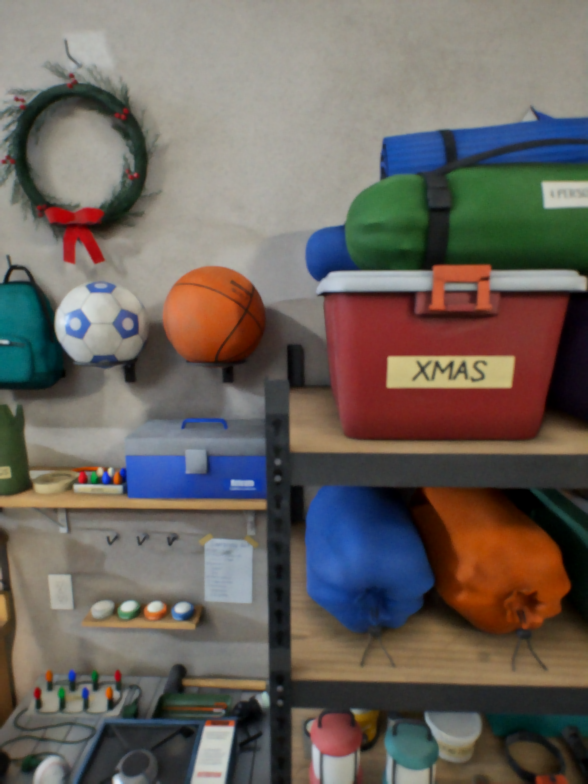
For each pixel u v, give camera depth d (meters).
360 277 0.708
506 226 0.737
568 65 1.177
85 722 1.318
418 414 0.774
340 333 0.758
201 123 1.231
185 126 1.233
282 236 1.271
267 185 1.251
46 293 1.320
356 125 1.218
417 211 0.736
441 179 0.745
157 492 1.172
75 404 1.372
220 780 1.059
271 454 0.723
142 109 1.230
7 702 1.491
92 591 1.472
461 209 0.733
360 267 0.839
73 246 1.230
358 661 0.834
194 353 1.099
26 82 1.229
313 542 0.953
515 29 1.168
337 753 0.900
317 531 0.970
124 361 1.159
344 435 0.821
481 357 0.747
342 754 0.900
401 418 0.776
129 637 1.495
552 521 1.041
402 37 1.180
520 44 1.173
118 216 1.220
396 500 1.061
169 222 1.276
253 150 1.237
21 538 1.450
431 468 0.720
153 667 1.510
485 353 0.746
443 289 0.700
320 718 0.936
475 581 0.854
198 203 1.265
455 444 0.766
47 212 1.193
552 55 1.174
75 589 1.473
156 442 1.150
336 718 0.957
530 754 1.081
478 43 1.176
